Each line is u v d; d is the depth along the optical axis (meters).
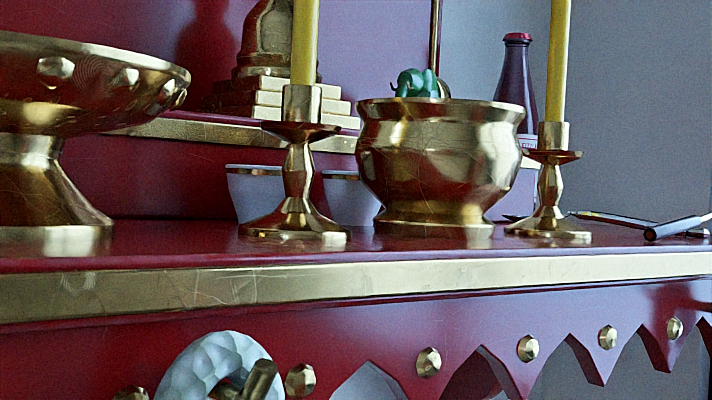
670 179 0.839
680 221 0.522
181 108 0.631
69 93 0.281
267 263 0.297
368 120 0.450
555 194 0.521
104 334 0.266
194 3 0.634
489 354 0.394
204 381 0.249
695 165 0.818
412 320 0.357
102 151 0.456
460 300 0.376
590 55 0.924
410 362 0.357
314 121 0.392
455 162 0.418
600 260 0.426
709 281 0.526
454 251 0.361
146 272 0.262
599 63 0.914
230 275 0.282
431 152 0.417
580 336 0.438
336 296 0.313
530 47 0.922
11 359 0.248
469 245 0.392
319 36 0.713
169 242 0.322
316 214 0.394
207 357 0.251
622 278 0.440
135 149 0.468
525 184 0.697
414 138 0.421
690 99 0.824
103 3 0.588
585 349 0.443
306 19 0.391
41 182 0.313
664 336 0.494
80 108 0.289
